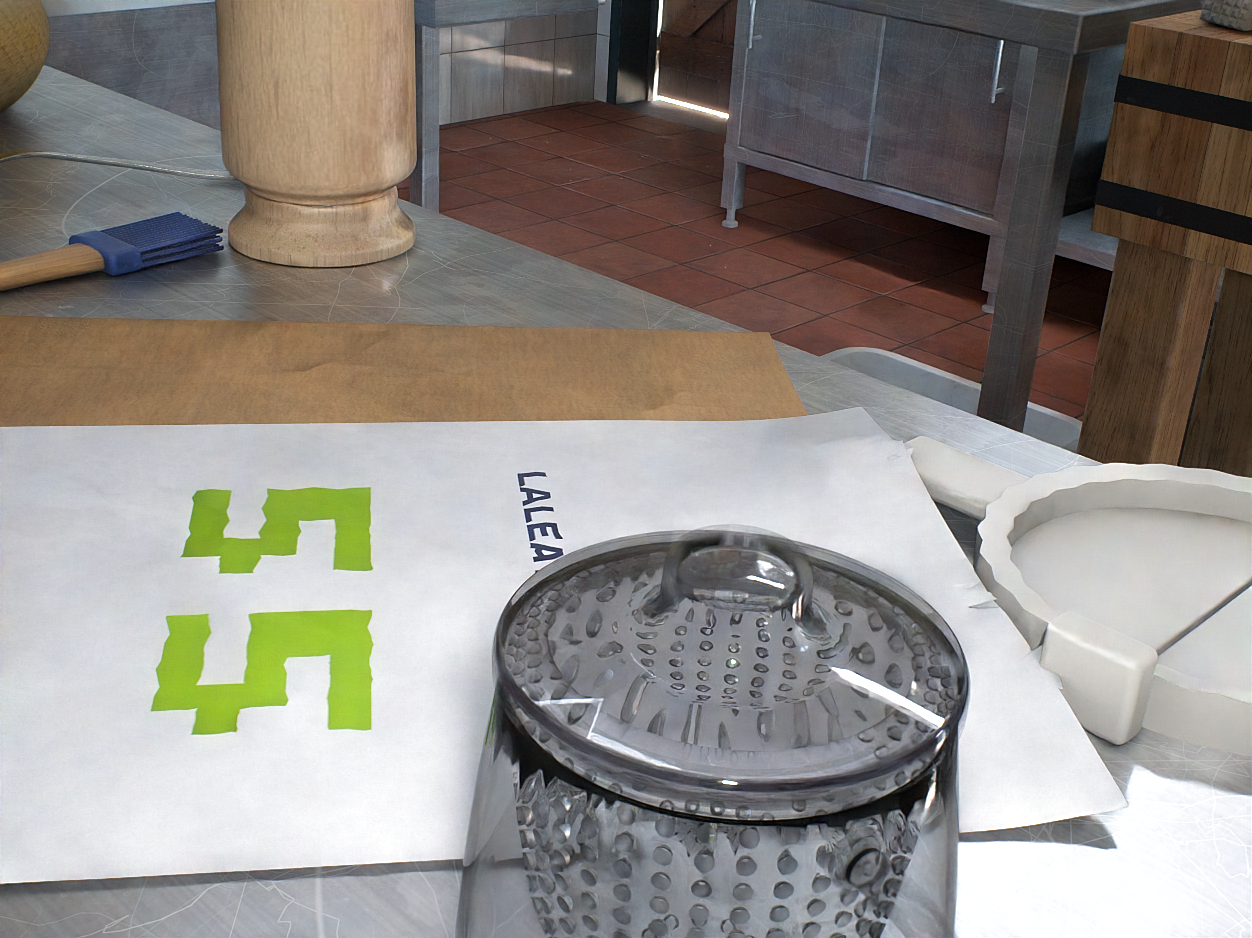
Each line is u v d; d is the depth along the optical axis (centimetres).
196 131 91.1
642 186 408.2
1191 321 154.4
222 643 42.2
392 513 49.4
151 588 44.4
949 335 320.6
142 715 39.2
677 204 394.6
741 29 359.1
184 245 70.7
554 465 53.1
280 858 34.7
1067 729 39.6
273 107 67.8
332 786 37.1
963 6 157.0
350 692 40.6
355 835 35.5
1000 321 166.9
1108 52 329.9
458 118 457.4
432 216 78.8
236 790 36.8
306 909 33.6
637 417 57.4
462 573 46.1
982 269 361.2
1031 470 55.7
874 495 50.9
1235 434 181.2
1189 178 145.4
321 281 69.3
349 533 48.0
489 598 44.9
